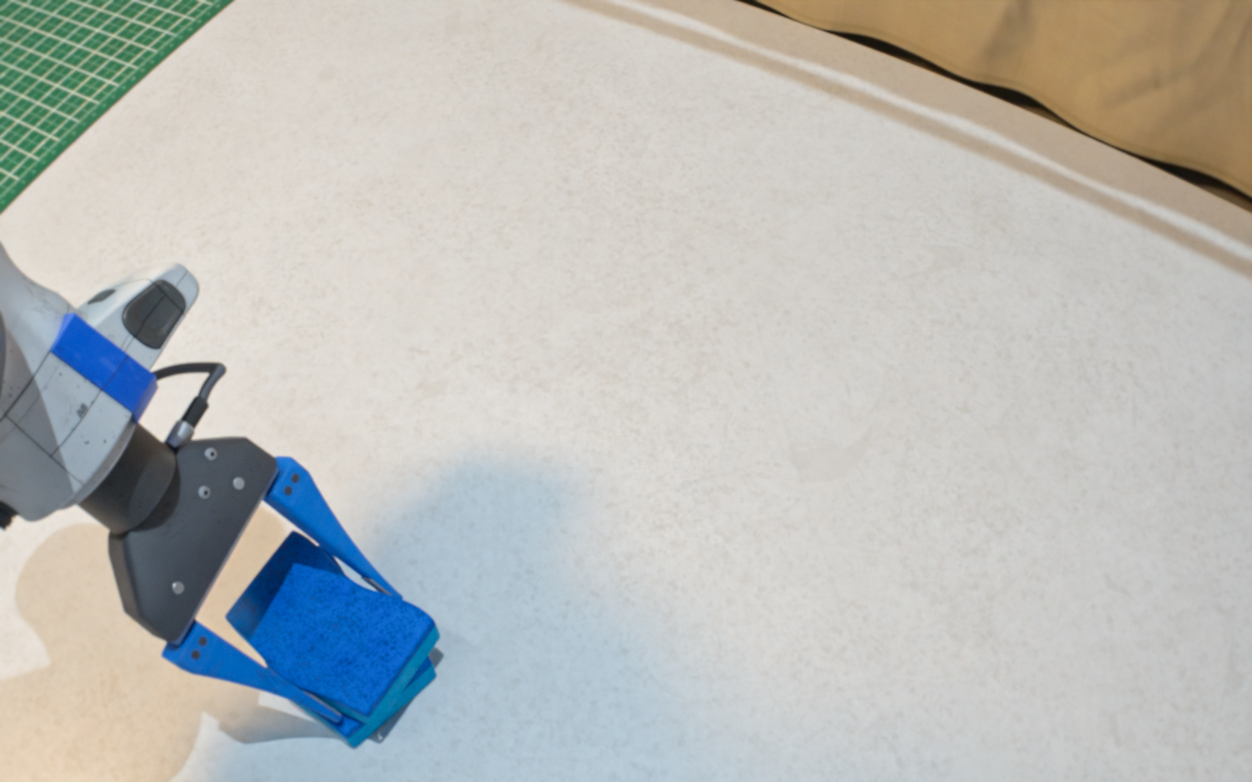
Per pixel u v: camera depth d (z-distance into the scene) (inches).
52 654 23.20
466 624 24.07
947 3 33.07
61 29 36.38
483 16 36.11
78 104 33.83
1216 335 28.91
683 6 36.51
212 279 29.54
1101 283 29.87
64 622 23.68
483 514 25.62
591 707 23.04
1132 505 25.82
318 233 30.49
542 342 28.40
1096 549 25.14
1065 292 29.64
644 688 23.29
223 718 22.60
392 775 22.06
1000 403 27.51
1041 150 32.92
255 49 35.31
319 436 26.74
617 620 24.18
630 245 30.28
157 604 18.03
